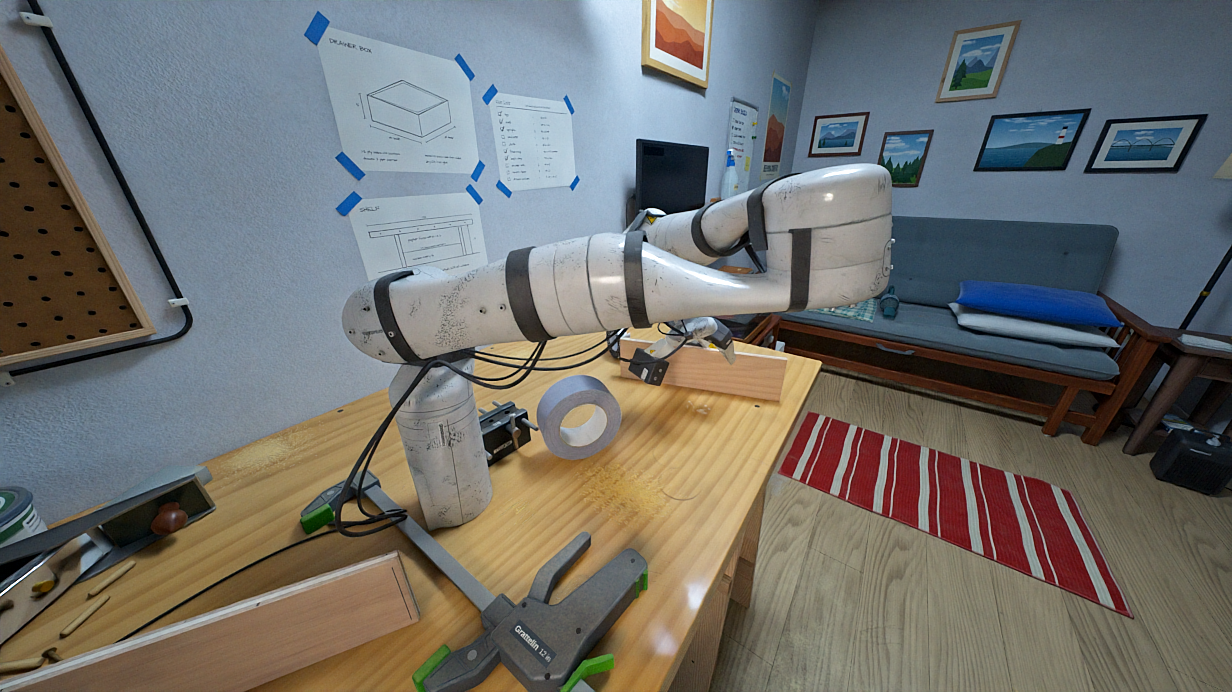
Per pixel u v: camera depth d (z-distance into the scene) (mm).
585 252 322
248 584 428
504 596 388
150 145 503
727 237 401
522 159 975
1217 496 1606
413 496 543
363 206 715
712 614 822
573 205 1165
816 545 1411
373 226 736
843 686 1023
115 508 449
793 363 914
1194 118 1943
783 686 1024
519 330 351
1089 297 1918
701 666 858
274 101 588
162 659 298
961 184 2542
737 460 606
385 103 705
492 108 879
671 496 539
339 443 653
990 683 1026
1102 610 1194
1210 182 1989
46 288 451
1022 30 2185
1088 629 1145
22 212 428
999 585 1269
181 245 545
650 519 504
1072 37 2093
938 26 2370
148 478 543
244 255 600
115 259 484
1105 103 2100
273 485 565
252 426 657
